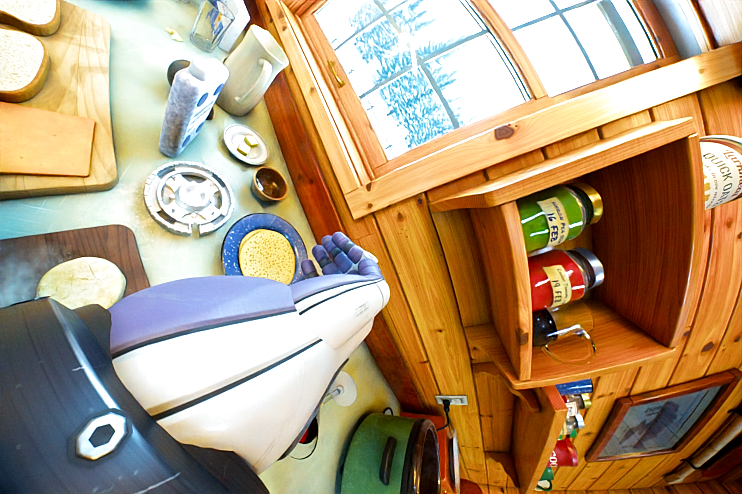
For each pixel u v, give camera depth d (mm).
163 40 146
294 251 338
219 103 248
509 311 177
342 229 386
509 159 234
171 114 118
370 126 411
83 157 69
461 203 197
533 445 185
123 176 112
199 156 209
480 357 336
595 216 116
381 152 418
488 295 286
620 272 132
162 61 150
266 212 315
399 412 460
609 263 151
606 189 136
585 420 217
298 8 356
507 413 332
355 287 52
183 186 167
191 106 122
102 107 82
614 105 117
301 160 386
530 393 207
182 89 102
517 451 284
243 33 355
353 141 419
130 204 117
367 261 107
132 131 121
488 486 464
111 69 88
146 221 130
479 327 298
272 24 335
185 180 178
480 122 305
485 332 277
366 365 418
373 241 382
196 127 175
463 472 517
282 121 382
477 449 423
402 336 416
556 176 105
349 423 273
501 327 226
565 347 158
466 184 277
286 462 142
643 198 88
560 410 128
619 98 110
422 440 201
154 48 135
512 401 318
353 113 418
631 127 118
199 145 211
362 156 421
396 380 450
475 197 160
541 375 148
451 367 378
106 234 86
